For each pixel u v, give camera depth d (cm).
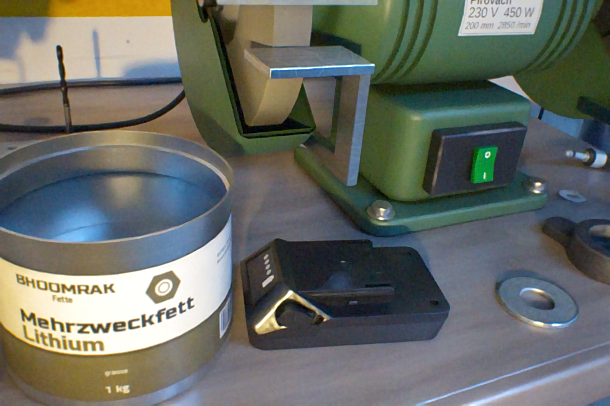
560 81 59.6
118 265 26.1
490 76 51.0
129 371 29.0
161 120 66.7
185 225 27.0
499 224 51.5
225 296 32.6
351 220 50.0
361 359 35.3
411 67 45.8
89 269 25.9
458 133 46.6
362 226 48.3
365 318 35.0
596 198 57.8
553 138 72.0
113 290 26.6
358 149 37.3
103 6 74.5
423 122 46.3
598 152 63.4
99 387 29.0
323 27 44.4
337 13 42.1
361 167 53.3
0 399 30.5
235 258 43.6
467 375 34.8
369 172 52.1
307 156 57.3
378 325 35.5
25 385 30.3
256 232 47.1
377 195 51.0
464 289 42.5
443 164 47.2
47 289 26.3
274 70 30.6
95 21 74.9
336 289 35.0
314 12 42.8
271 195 52.9
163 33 79.1
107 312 27.0
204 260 29.2
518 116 50.4
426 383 34.0
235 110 39.1
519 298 41.4
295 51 34.0
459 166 48.1
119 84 75.9
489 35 45.0
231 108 38.8
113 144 36.3
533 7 45.3
